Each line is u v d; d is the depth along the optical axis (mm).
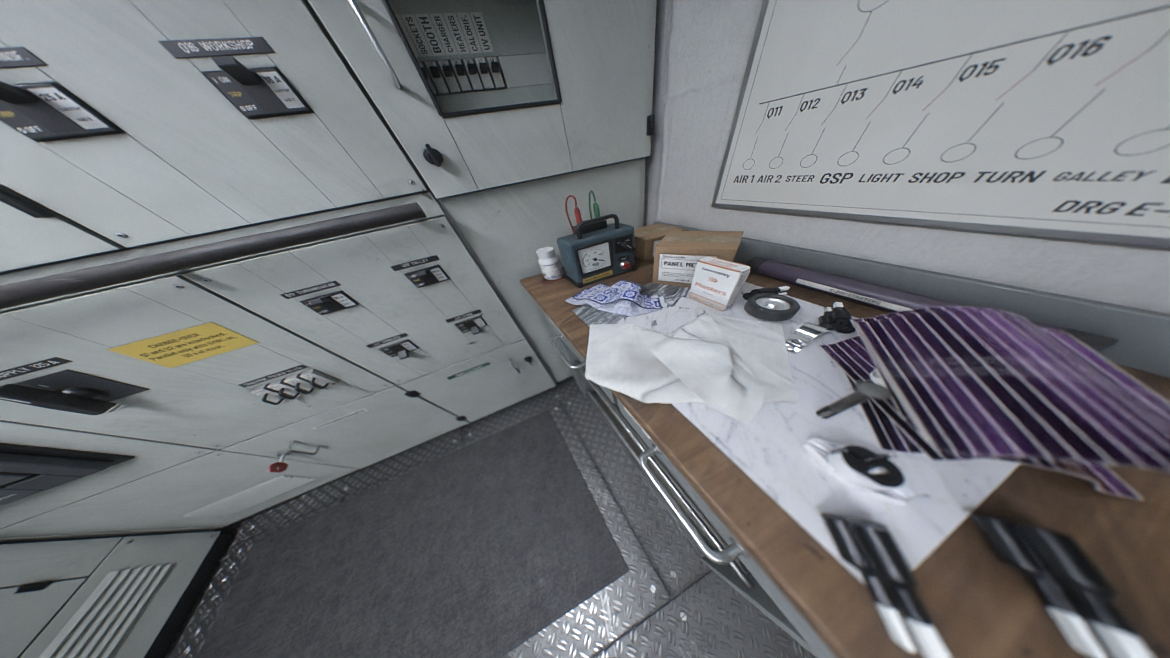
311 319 504
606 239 478
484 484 892
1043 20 189
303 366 565
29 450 451
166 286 383
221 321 443
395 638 619
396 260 494
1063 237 226
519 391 1041
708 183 500
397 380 714
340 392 661
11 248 302
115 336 398
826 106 306
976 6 206
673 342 325
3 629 507
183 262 329
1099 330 232
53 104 253
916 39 236
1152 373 223
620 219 673
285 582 746
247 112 303
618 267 546
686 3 376
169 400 498
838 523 160
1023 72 205
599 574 658
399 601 673
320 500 938
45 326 359
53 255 319
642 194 647
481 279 602
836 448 199
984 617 134
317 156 355
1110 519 156
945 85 235
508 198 518
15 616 522
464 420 1018
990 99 221
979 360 176
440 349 702
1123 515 157
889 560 138
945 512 168
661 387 281
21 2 220
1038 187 224
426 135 386
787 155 364
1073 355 167
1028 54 200
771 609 302
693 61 409
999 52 208
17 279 325
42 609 547
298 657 618
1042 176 220
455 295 603
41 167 276
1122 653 114
